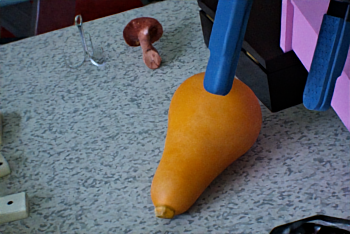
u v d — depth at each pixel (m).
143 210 0.670
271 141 0.718
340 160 0.681
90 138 0.769
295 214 0.636
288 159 0.694
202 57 0.858
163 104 0.796
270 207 0.648
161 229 0.648
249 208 0.651
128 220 0.663
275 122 0.741
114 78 0.852
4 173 0.740
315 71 0.591
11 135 0.796
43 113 0.819
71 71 0.880
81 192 0.704
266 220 0.636
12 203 0.691
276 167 0.688
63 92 0.846
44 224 0.677
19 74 0.893
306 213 0.635
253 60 0.758
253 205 0.653
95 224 0.666
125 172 0.717
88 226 0.665
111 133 0.770
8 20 2.182
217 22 0.556
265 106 0.764
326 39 0.585
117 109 0.802
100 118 0.794
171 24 0.930
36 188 0.719
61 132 0.785
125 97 0.818
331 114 0.737
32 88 0.864
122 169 0.721
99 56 0.897
